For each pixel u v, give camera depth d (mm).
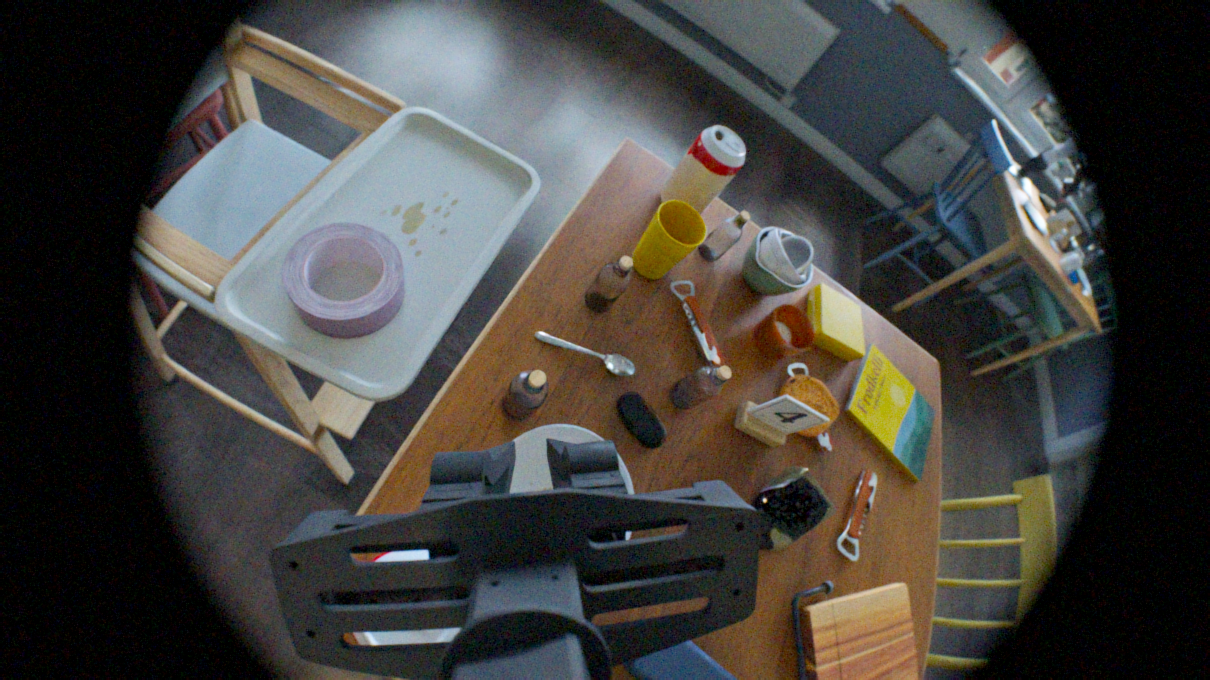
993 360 2496
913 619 569
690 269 673
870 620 517
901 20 1885
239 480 880
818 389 639
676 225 610
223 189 611
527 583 110
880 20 1928
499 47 1836
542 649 86
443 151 592
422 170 566
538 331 526
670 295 635
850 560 568
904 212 2654
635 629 131
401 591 131
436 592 133
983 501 778
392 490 396
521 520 121
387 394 427
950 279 1913
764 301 711
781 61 2202
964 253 2690
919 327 2252
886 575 582
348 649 114
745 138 2306
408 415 1098
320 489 948
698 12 2165
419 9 1748
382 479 397
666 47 2405
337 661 114
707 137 597
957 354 2320
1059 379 2524
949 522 1742
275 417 966
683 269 667
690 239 601
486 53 1786
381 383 440
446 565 118
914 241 2038
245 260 418
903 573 596
